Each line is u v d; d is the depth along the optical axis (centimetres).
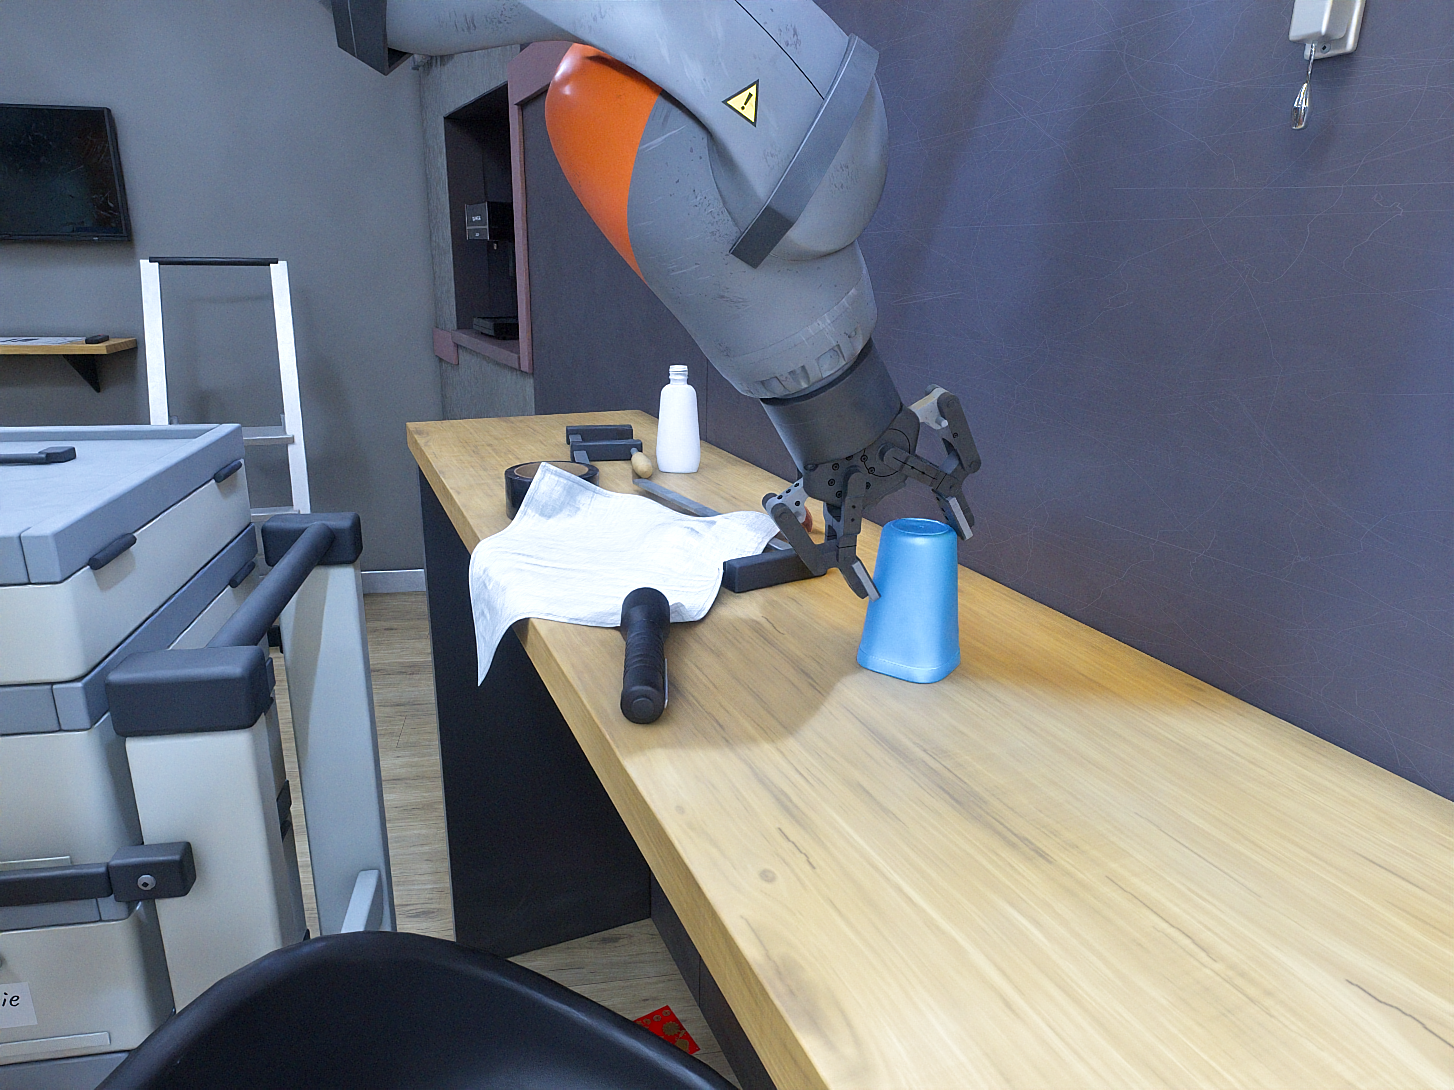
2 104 298.9
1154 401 65.1
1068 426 72.7
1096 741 55.3
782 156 39.7
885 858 44.4
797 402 52.6
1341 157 51.9
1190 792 50.2
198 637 85.2
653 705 55.8
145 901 72.9
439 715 162.4
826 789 50.0
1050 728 56.8
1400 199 49.4
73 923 69.7
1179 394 63.2
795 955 38.2
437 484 119.4
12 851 67.0
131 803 71.1
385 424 353.5
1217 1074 32.9
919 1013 35.4
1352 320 52.3
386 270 338.0
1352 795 50.2
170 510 80.1
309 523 99.6
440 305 335.8
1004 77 75.2
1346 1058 33.7
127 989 71.8
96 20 301.7
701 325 49.5
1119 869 43.8
